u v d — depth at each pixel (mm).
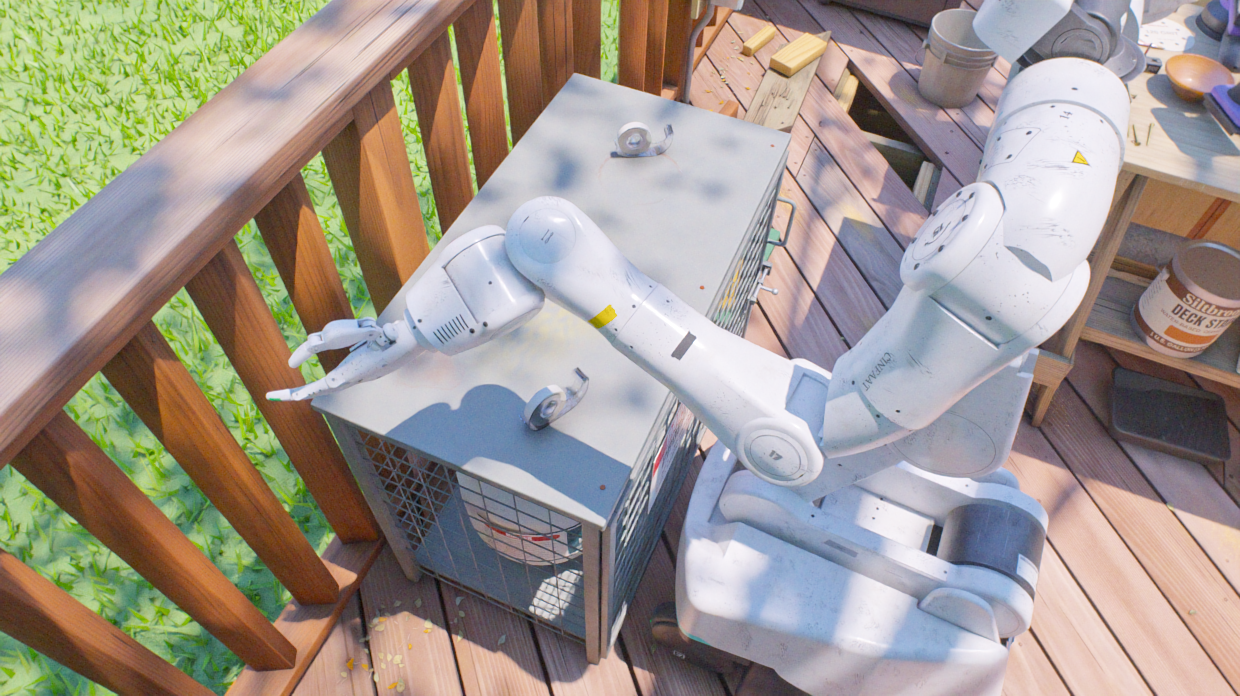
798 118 2619
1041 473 1853
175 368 953
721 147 1470
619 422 1113
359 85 1038
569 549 1497
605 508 1035
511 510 1389
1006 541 1247
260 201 975
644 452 1115
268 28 3908
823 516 1291
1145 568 1719
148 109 3503
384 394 1130
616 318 780
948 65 2552
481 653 1580
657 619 1493
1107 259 1509
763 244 1689
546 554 1489
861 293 2172
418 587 1656
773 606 1268
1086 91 606
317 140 999
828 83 2740
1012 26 641
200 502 2390
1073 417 1949
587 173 1418
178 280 894
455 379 1149
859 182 2440
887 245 2282
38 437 804
